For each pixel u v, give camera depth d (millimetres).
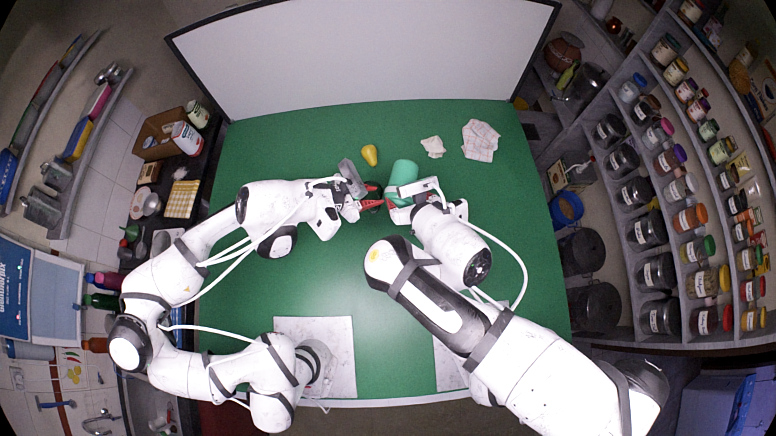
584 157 1550
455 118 1158
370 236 973
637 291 902
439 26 809
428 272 346
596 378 184
